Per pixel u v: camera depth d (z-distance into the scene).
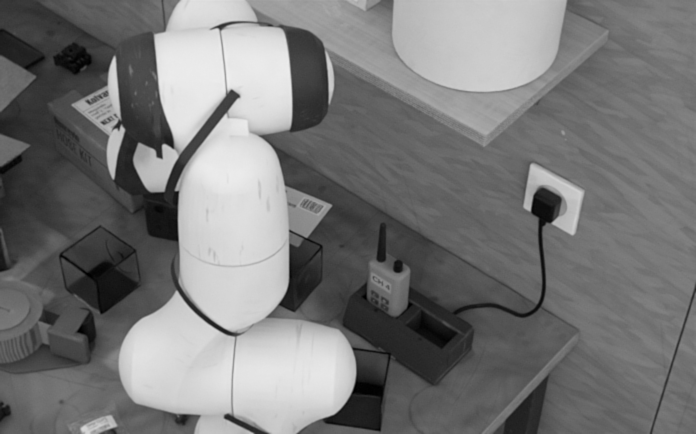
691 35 1.537
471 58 1.487
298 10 1.618
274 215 1.300
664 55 1.578
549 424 2.147
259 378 1.420
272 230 1.306
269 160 1.284
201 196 1.273
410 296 1.922
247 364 1.420
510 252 1.968
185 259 1.337
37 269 2.013
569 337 1.949
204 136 1.276
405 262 2.042
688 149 1.634
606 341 1.937
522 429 2.074
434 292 2.002
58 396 1.852
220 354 1.412
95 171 2.116
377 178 2.083
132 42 1.294
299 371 1.420
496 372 1.900
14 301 1.892
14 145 1.956
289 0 1.631
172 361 1.407
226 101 1.279
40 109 2.262
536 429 2.109
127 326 1.941
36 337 1.888
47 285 1.991
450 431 1.828
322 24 1.601
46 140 2.210
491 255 2.002
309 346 1.431
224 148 1.274
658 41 1.572
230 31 1.310
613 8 1.589
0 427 1.815
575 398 2.063
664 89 1.606
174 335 1.398
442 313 1.901
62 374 1.878
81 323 1.868
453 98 1.513
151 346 1.421
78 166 2.158
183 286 1.366
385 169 2.056
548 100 1.742
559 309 1.967
